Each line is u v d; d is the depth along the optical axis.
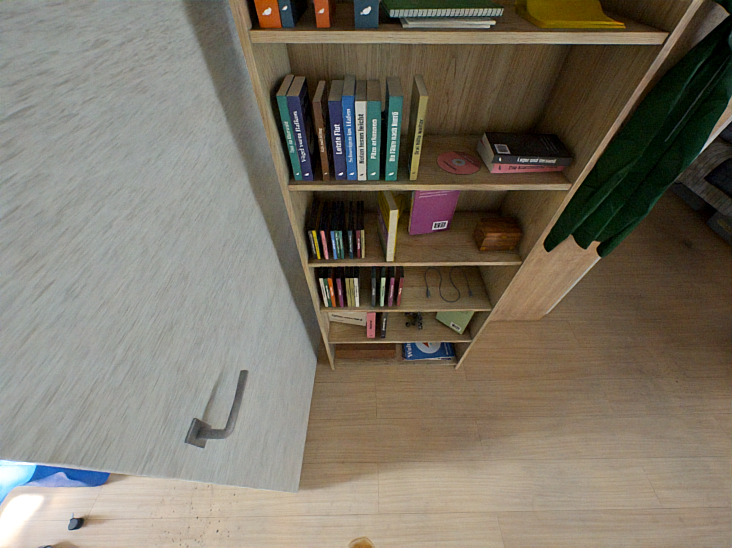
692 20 0.705
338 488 1.317
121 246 0.367
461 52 0.707
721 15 0.698
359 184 0.696
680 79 0.709
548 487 1.324
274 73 0.601
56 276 0.292
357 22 0.474
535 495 1.305
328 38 0.474
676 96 0.717
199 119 0.523
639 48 0.528
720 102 0.729
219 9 0.582
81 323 0.318
